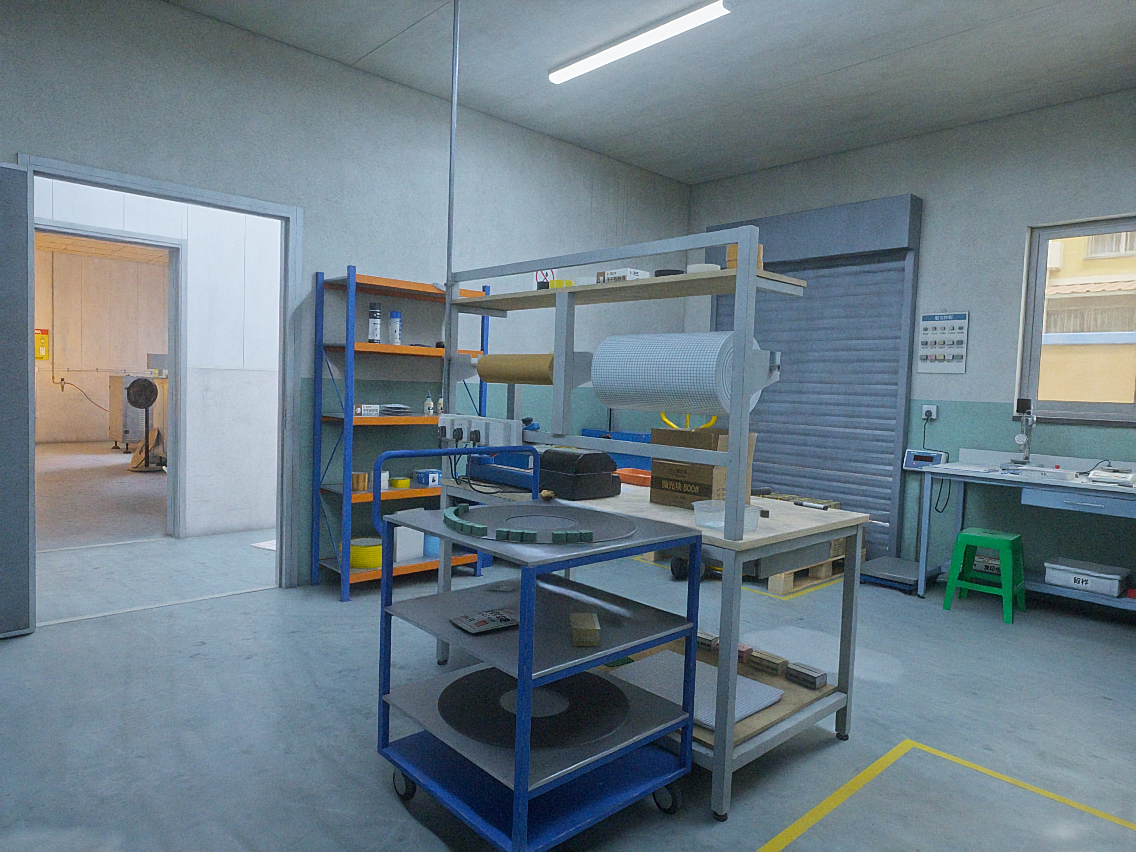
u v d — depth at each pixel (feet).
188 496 17.139
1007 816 6.909
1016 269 14.752
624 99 14.726
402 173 14.523
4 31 10.171
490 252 16.125
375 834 6.290
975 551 14.156
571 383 8.209
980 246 15.237
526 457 15.016
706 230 19.571
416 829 6.381
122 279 39.165
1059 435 14.237
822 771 7.609
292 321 13.168
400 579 14.301
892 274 16.515
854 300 17.146
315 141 13.280
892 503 16.360
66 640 10.485
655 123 16.000
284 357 13.246
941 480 15.854
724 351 6.798
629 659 8.897
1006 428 14.915
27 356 10.411
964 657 11.117
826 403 17.635
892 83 13.515
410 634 11.243
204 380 17.212
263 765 7.332
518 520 6.772
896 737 8.428
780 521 7.584
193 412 17.093
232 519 17.859
